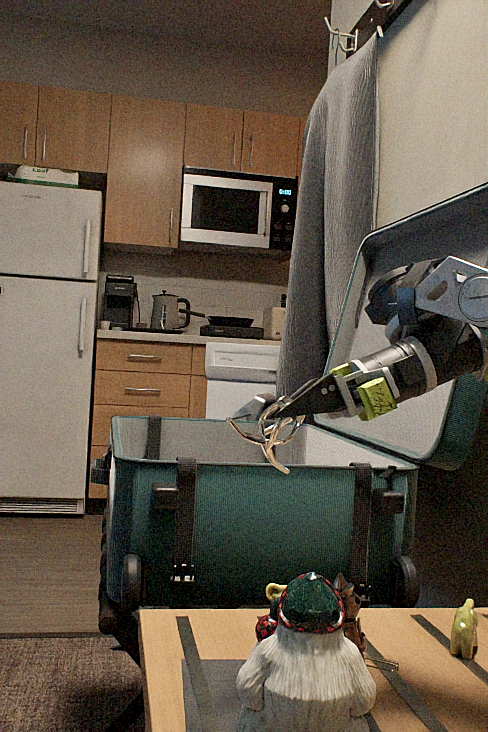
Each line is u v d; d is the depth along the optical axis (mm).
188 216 3778
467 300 648
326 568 994
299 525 985
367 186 1637
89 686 1803
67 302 3406
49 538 3140
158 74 4121
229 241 3821
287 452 1606
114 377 3536
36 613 2266
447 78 1376
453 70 1352
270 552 978
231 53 4193
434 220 1319
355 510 995
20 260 3362
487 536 1142
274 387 2527
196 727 624
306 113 4284
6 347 3362
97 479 1312
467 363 695
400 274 727
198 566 960
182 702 670
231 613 907
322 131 1874
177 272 4168
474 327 695
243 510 969
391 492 972
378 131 1658
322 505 990
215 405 2574
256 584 976
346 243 1687
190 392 3606
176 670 736
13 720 1620
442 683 743
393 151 1628
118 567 954
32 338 3382
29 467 3398
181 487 948
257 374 2518
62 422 3419
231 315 4233
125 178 3781
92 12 3890
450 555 1258
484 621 933
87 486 3947
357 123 1656
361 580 996
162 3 3741
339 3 2114
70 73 4034
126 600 906
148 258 4136
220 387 2569
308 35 4011
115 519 961
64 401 3418
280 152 3926
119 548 954
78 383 3427
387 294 726
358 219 1652
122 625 987
